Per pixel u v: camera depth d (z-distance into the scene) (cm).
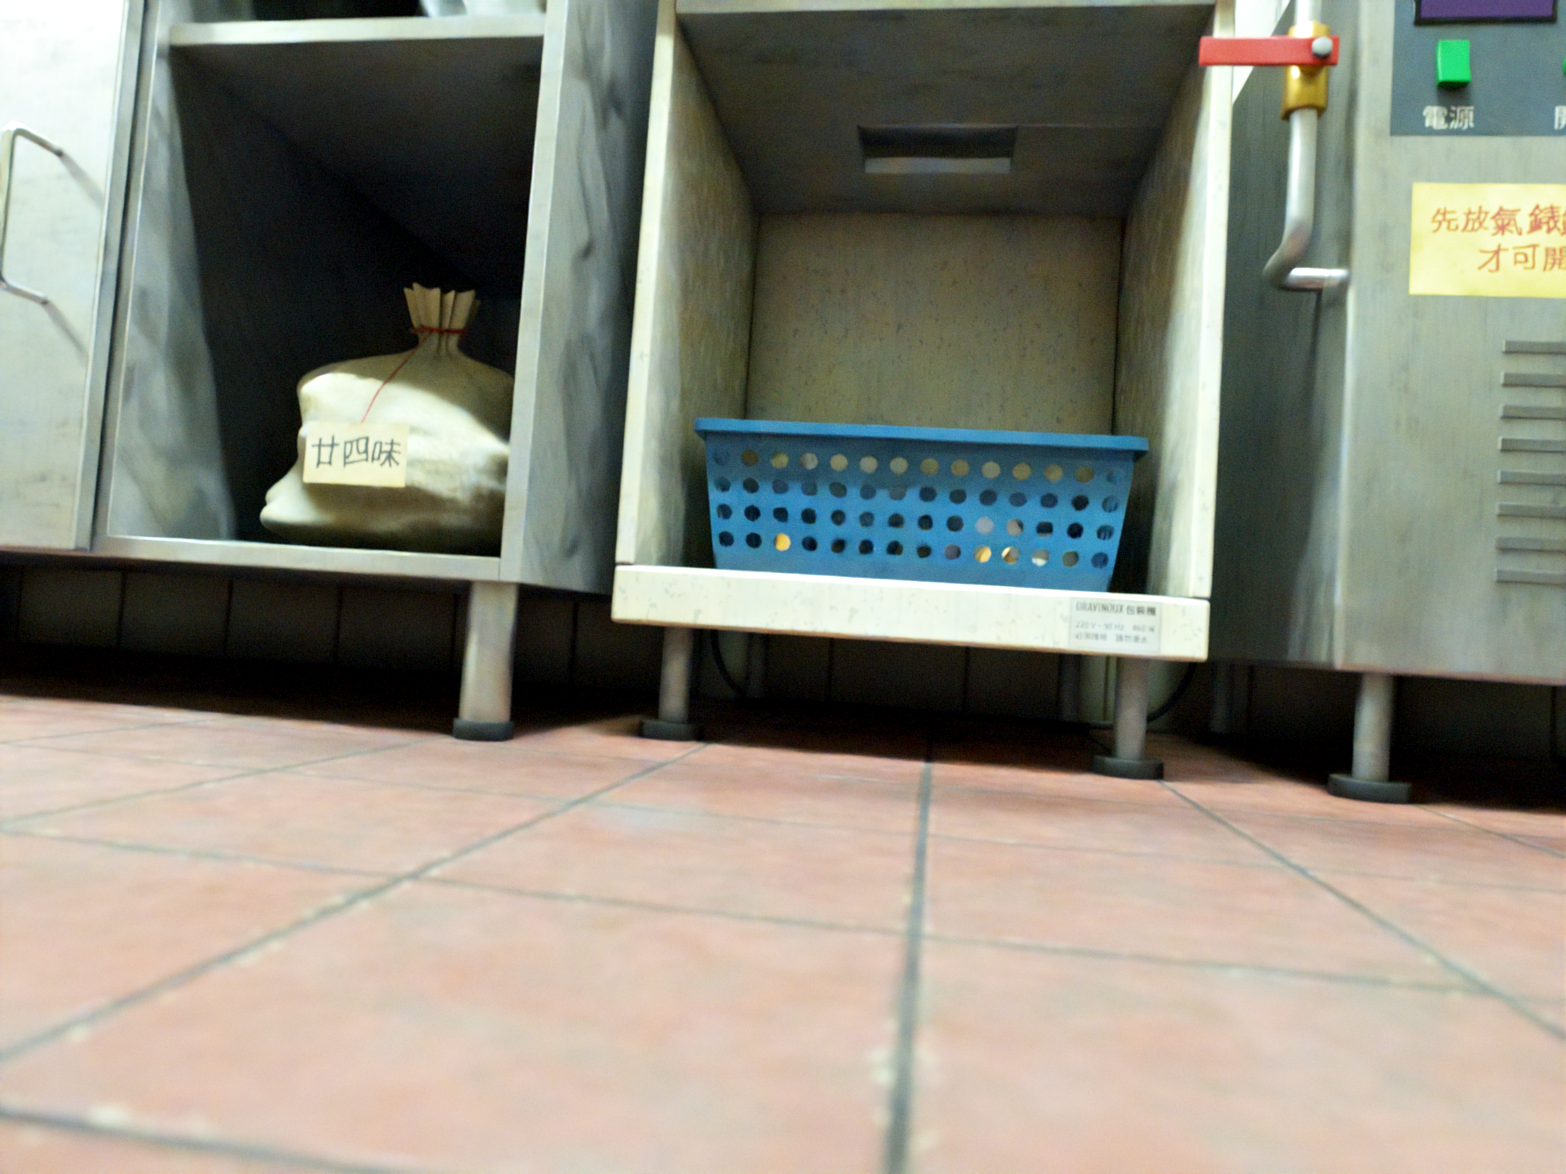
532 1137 15.9
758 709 106.0
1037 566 72.8
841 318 105.9
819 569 74.9
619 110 75.7
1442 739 106.9
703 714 96.3
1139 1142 17.1
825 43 75.7
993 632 67.8
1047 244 103.3
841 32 74.2
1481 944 31.3
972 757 75.0
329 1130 15.7
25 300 67.3
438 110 77.0
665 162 73.1
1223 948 29.1
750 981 23.8
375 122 79.5
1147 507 81.7
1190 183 72.5
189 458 74.5
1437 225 63.1
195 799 40.0
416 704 86.1
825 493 74.4
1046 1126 17.5
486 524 73.1
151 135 69.0
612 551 80.7
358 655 124.6
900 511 73.8
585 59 68.4
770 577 70.1
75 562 93.4
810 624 69.5
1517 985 27.3
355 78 72.9
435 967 23.2
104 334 67.3
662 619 71.0
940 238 104.8
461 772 51.7
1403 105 63.8
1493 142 63.0
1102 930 30.2
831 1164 15.7
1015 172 94.4
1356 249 63.9
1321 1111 18.7
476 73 71.3
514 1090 17.5
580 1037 19.9
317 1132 15.6
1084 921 31.1
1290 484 72.9
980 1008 23.0
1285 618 72.3
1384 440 63.0
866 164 96.6
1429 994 26.0
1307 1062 21.0
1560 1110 19.4
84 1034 18.4
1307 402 70.3
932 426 104.0
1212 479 66.3
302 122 80.2
